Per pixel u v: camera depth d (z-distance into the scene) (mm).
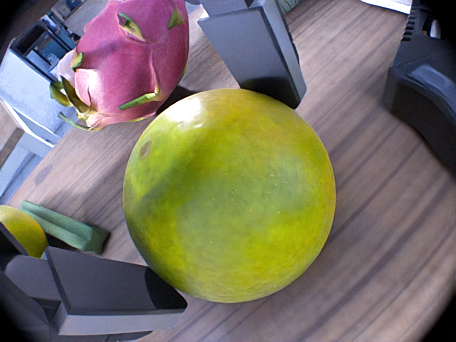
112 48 125
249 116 54
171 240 51
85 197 172
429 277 72
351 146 107
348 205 96
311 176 53
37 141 353
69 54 175
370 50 127
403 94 86
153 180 53
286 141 53
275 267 52
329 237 94
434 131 80
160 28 130
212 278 52
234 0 51
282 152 51
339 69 130
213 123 53
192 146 51
